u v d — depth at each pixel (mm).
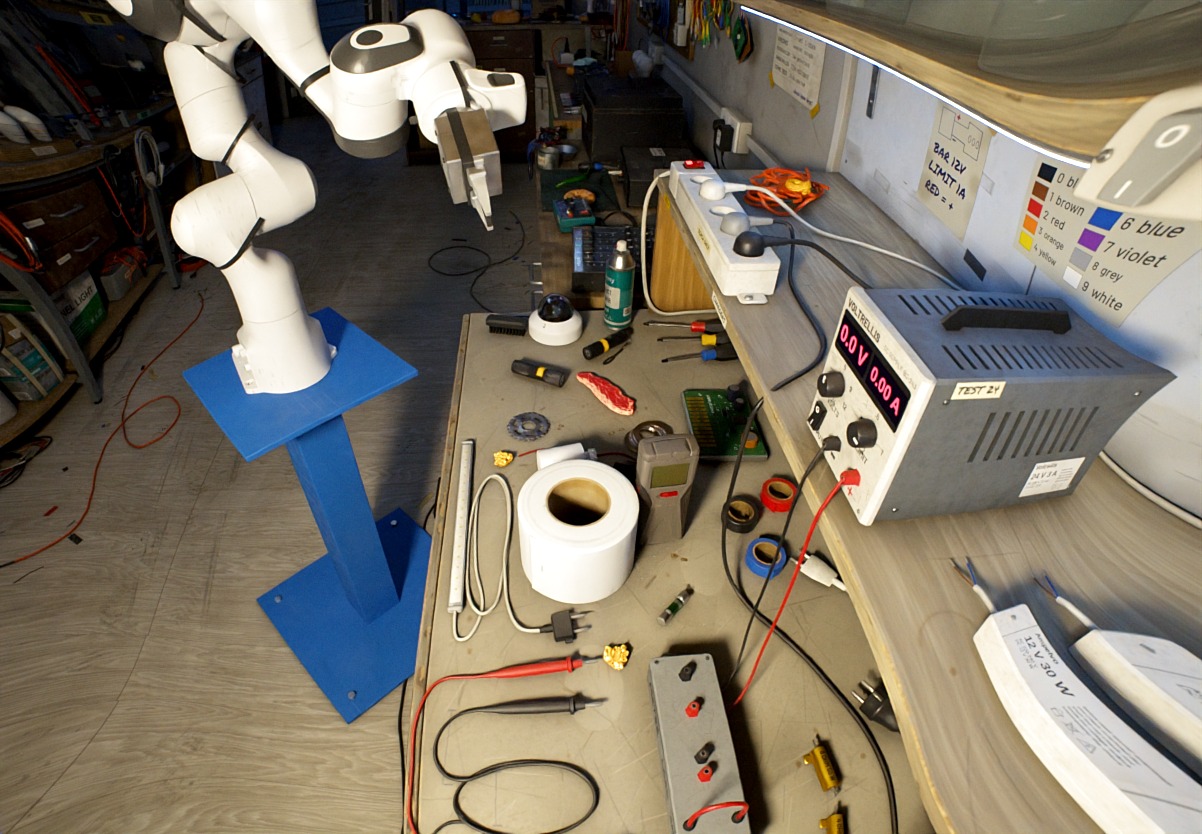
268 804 1215
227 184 893
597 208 1767
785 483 920
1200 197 241
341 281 3058
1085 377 412
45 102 2424
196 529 1835
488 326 1275
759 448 982
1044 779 332
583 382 1128
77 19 2605
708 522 883
